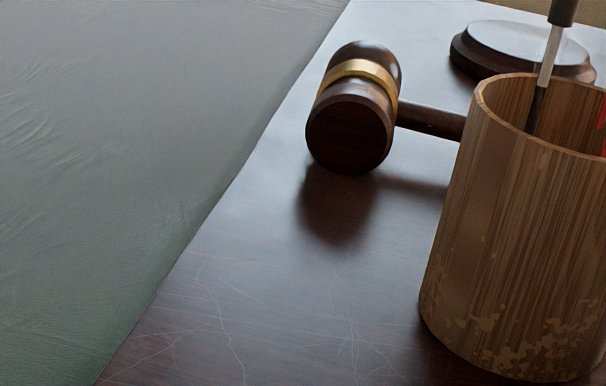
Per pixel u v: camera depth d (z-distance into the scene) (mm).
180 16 719
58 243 423
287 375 360
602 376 377
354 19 762
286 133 554
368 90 502
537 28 719
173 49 654
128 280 404
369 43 568
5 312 375
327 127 503
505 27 710
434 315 389
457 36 708
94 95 571
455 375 370
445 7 825
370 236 459
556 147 326
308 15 755
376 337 387
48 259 411
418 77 660
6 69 593
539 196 335
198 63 635
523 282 351
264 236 449
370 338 386
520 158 336
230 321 387
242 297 403
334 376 362
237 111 572
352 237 456
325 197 489
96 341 365
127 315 382
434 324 390
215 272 418
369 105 492
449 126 528
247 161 516
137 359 360
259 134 546
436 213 487
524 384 368
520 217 343
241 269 422
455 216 373
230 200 476
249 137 541
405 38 734
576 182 327
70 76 593
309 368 365
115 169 491
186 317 386
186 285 407
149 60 631
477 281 364
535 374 367
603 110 344
